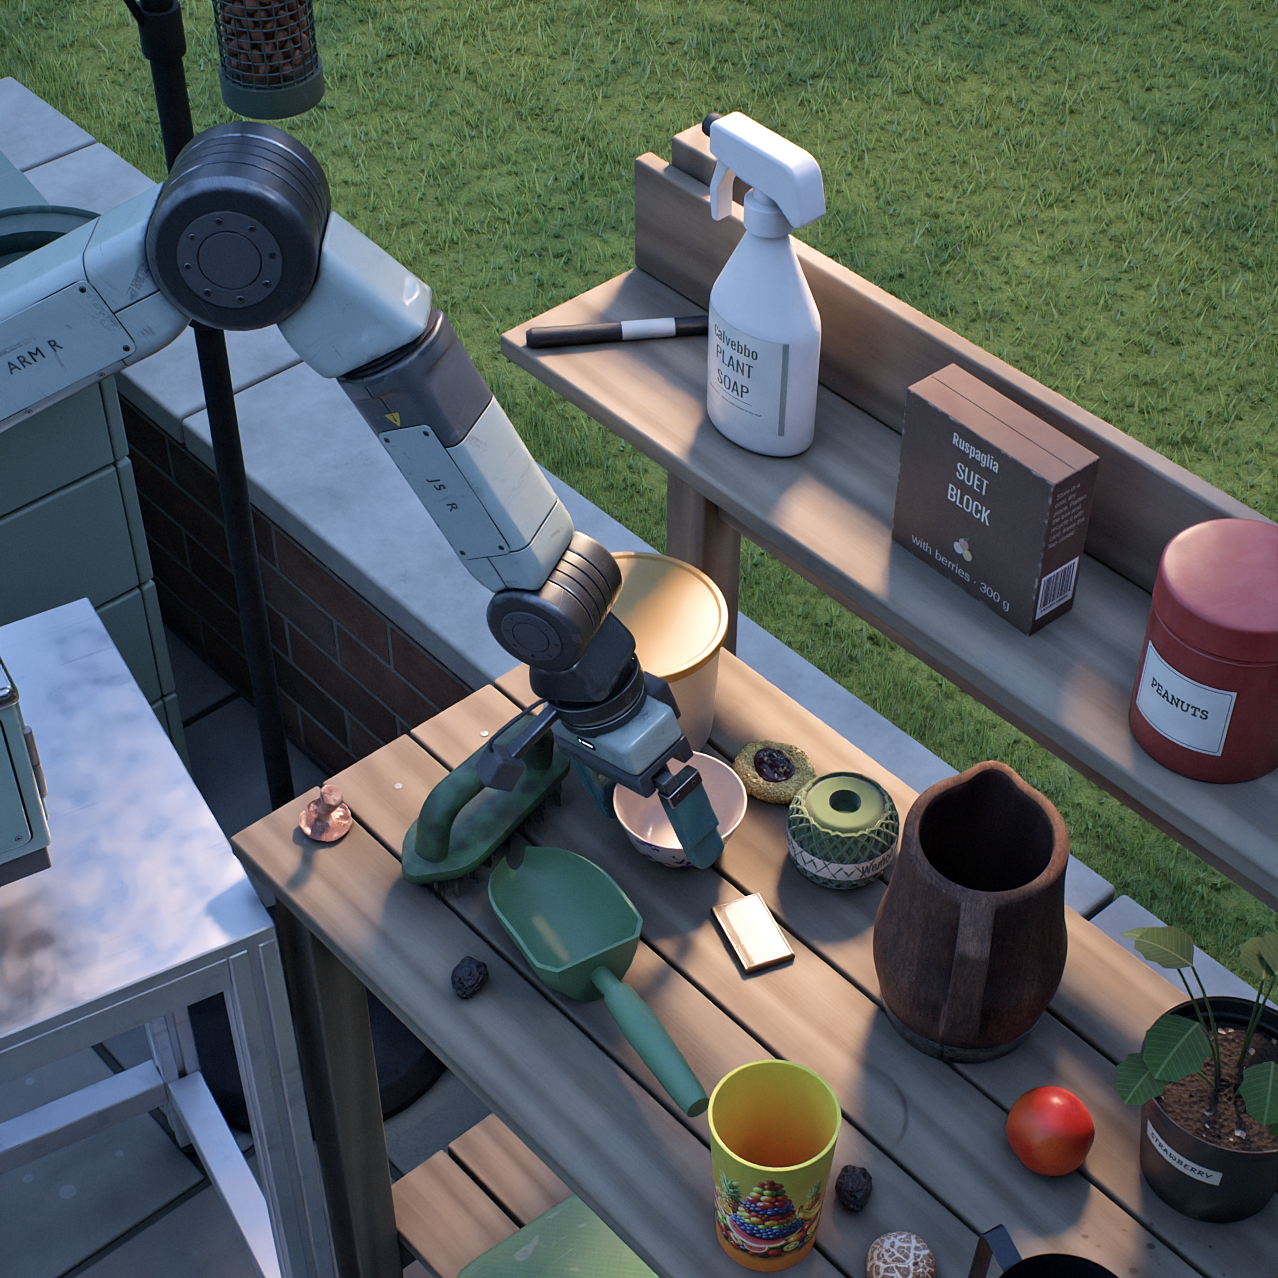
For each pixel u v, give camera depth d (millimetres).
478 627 2374
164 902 1693
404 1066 2490
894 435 1513
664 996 1579
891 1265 1401
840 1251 1432
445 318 1389
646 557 1744
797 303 1419
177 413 2640
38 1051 1635
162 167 4056
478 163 4082
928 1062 1539
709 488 1481
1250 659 1212
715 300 1453
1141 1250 1434
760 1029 1558
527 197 3992
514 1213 2061
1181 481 1334
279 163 1317
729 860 1670
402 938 1614
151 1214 2390
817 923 1627
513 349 1589
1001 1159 1483
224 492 2030
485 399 1415
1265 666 1215
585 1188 1465
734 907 1630
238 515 2046
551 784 1679
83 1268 2346
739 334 1439
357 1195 1961
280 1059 1783
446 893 1646
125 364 1359
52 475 2363
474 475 1405
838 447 1503
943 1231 1443
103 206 2961
